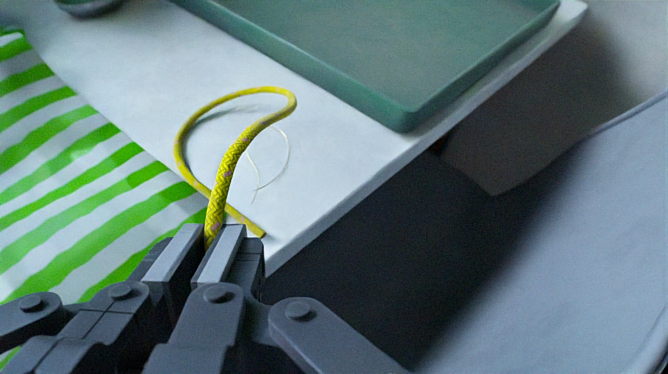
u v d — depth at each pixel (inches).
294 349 2.79
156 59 11.22
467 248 17.84
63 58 11.10
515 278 11.62
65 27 12.04
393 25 12.66
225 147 9.45
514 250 13.92
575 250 9.63
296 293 18.34
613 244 8.24
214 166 9.10
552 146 23.00
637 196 8.83
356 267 19.34
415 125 9.74
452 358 9.94
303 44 11.75
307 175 9.12
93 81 10.55
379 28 12.50
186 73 10.92
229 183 4.89
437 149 23.53
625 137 11.29
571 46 18.09
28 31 11.89
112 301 3.18
